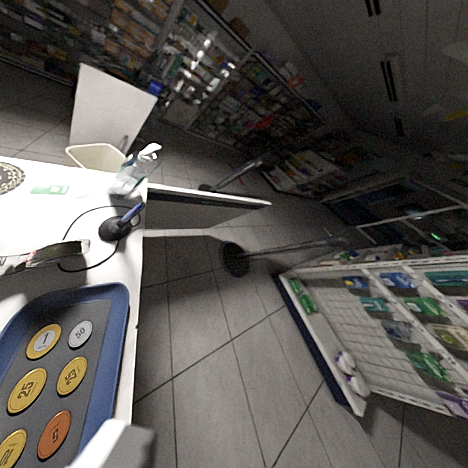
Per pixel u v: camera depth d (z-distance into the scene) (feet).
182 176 6.372
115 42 7.180
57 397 0.464
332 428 2.556
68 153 2.674
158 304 2.710
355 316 3.433
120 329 0.618
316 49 8.091
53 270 0.679
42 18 5.760
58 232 0.796
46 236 0.760
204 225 3.770
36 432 0.415
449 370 2.515
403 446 2.842
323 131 16.034
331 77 9.831
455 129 7.579
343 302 3.658
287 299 3.986
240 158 13.095
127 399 0.525
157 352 2.267
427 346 2.719
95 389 0.504
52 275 0.666
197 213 2.816
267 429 2.207
